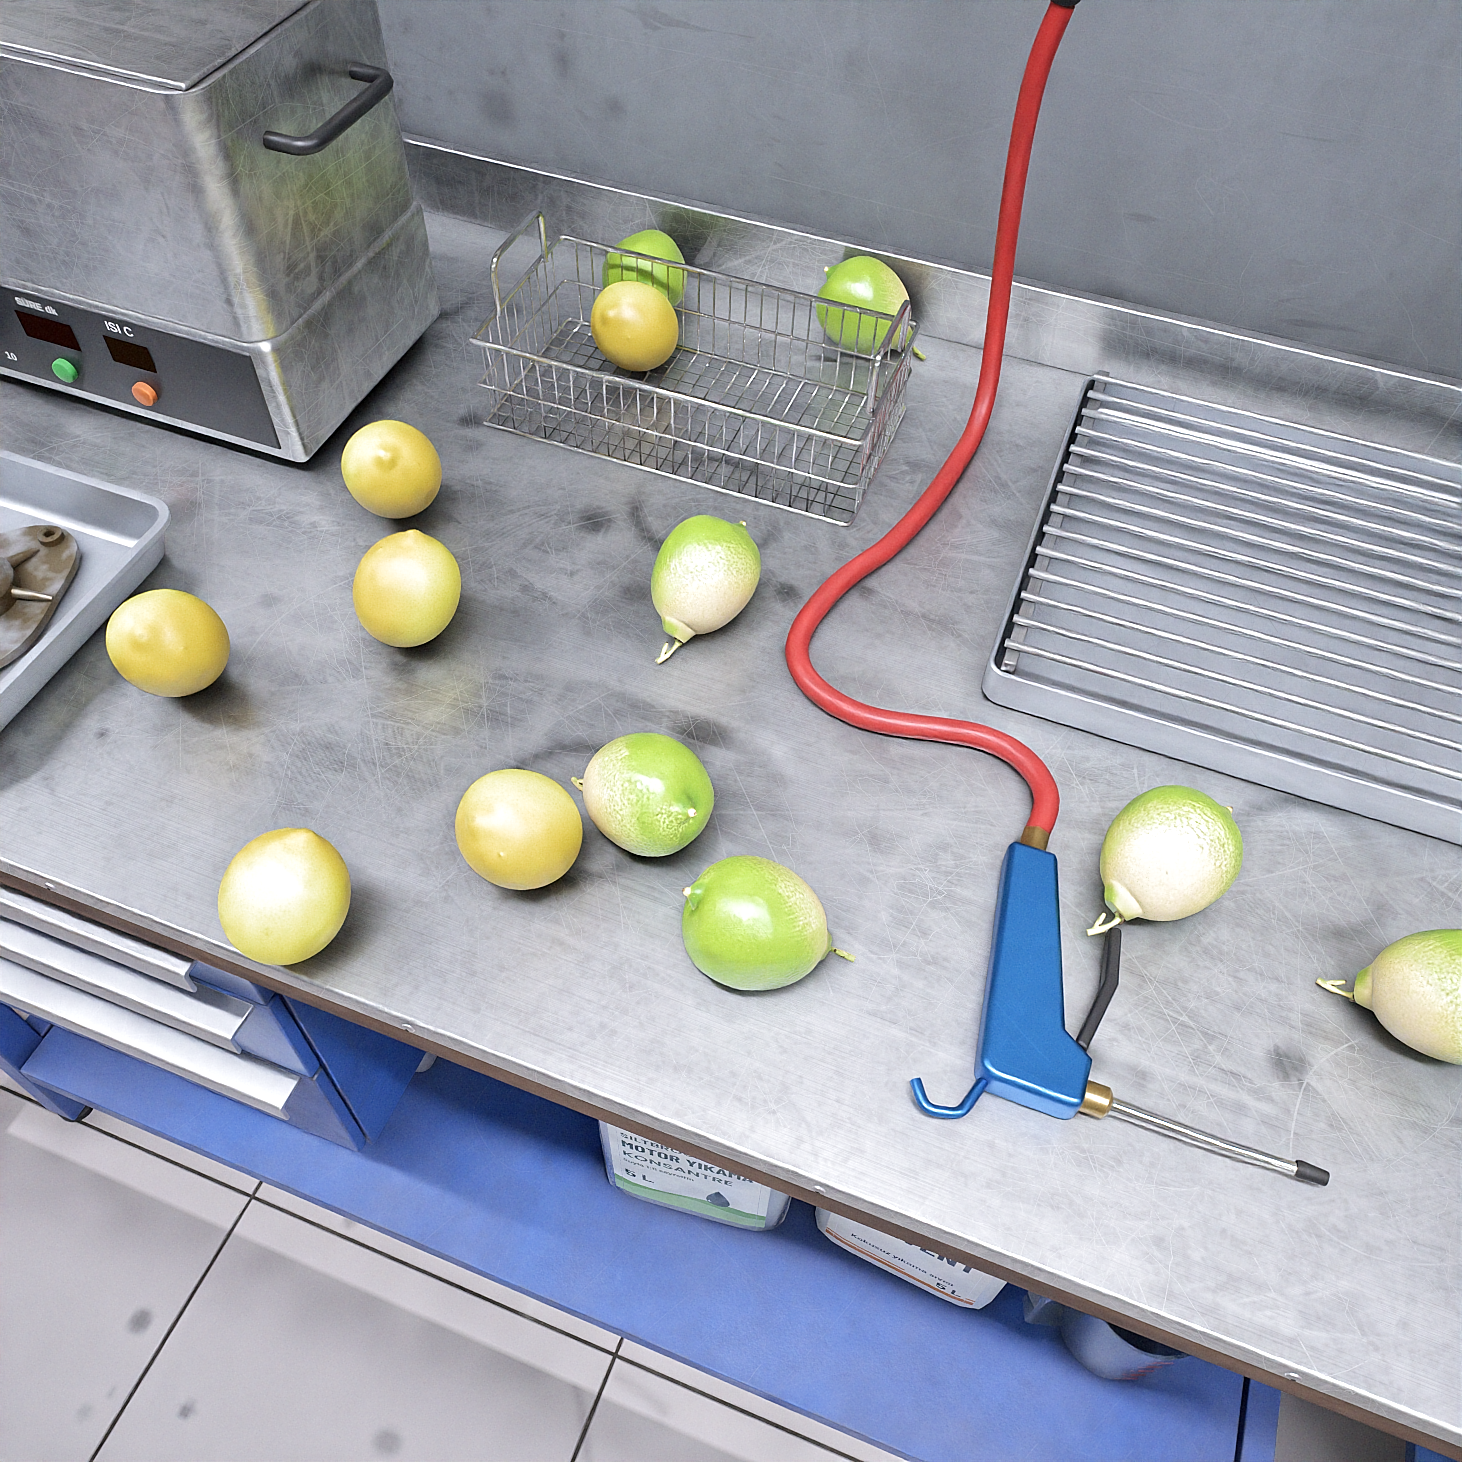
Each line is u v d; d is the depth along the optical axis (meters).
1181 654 0.756
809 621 0.751
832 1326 1.179
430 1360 1.305
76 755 0.691
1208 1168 0.570
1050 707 0.713
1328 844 0.680
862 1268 1.212
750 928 0.569
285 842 0.580
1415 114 0.738
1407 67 0.721
